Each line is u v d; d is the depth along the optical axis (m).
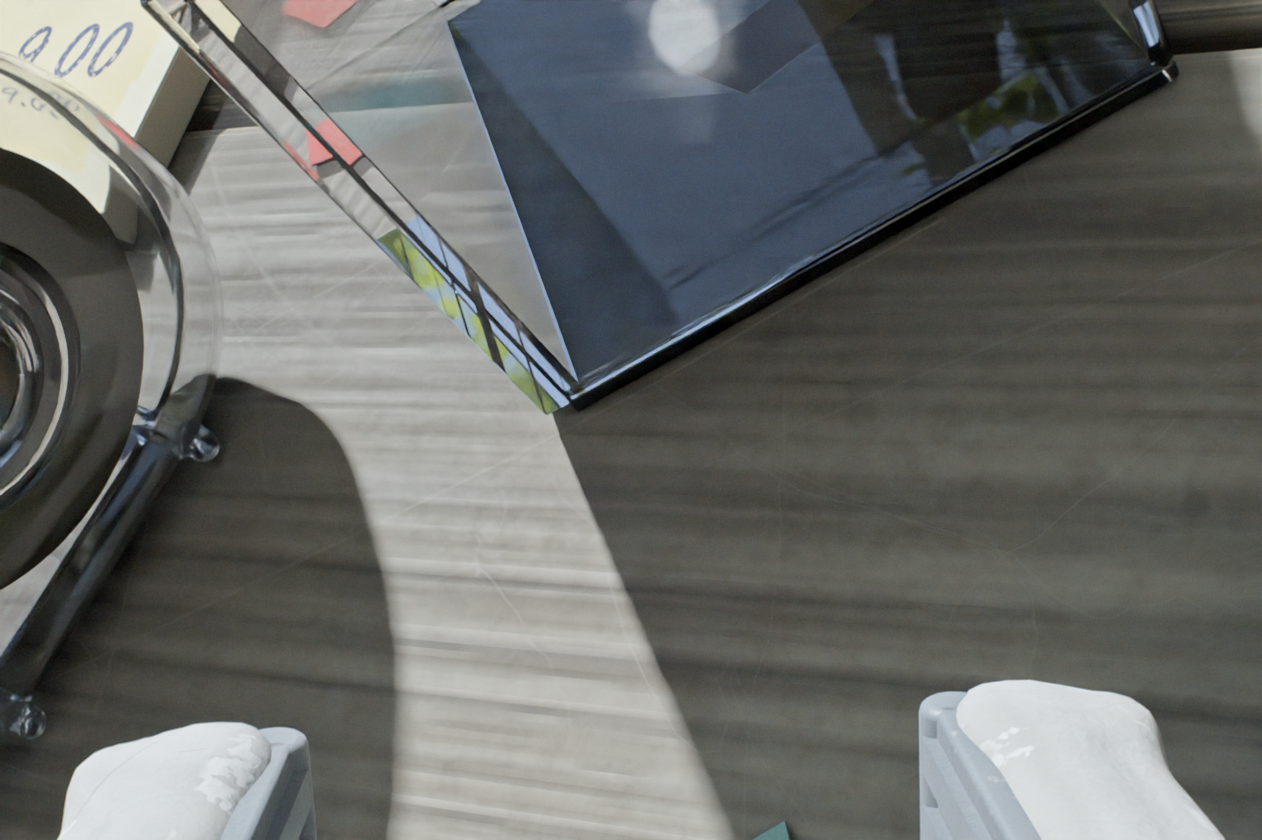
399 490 0.227
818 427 0.204
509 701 0.205
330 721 0.214
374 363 0.239
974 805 0.103
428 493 0.224
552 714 0.202
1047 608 0.182
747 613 0.197
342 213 0.255
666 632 0.200
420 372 0.234
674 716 0.195
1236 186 0.195
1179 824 0.096
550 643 0.206
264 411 0.243
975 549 0.188
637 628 0.202
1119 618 0.178
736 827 0.186
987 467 0.192
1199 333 0.189
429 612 0.216
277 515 0.234
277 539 0.232
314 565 0.227
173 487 0.244
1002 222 0.206
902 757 0.181
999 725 0.107
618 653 0.201
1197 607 0.175
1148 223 0.198
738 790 0.187
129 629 0.236
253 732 0.112
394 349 0.238
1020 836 0.095
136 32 0.282
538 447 0.220
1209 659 0.172
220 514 0.238
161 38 0.278
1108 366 0.192
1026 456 0.191
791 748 0.187
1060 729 0.105
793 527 0.199
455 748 0.205
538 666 0.205
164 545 0.240
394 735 0.210
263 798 0.105
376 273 0.246
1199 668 0.173
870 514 0.196
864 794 0.181
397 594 0.219
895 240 0.211
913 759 0.181
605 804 0.193
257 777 0.107
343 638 0.219
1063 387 0.193
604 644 0.203
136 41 0.281
